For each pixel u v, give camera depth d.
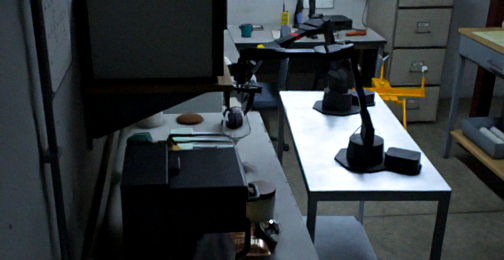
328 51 2.005
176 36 1.561
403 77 4.835
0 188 0.813
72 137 1.407
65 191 1.295
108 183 1.940
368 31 4.944
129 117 1.642
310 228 2.014
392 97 4.233
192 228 1.291
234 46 4.442
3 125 0.837
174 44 1.569
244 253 1.478
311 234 2.024
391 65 4.783
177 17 1.542
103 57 1.561
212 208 1.277
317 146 2.286
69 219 1.334
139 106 1.633
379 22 4.966
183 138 2.341
